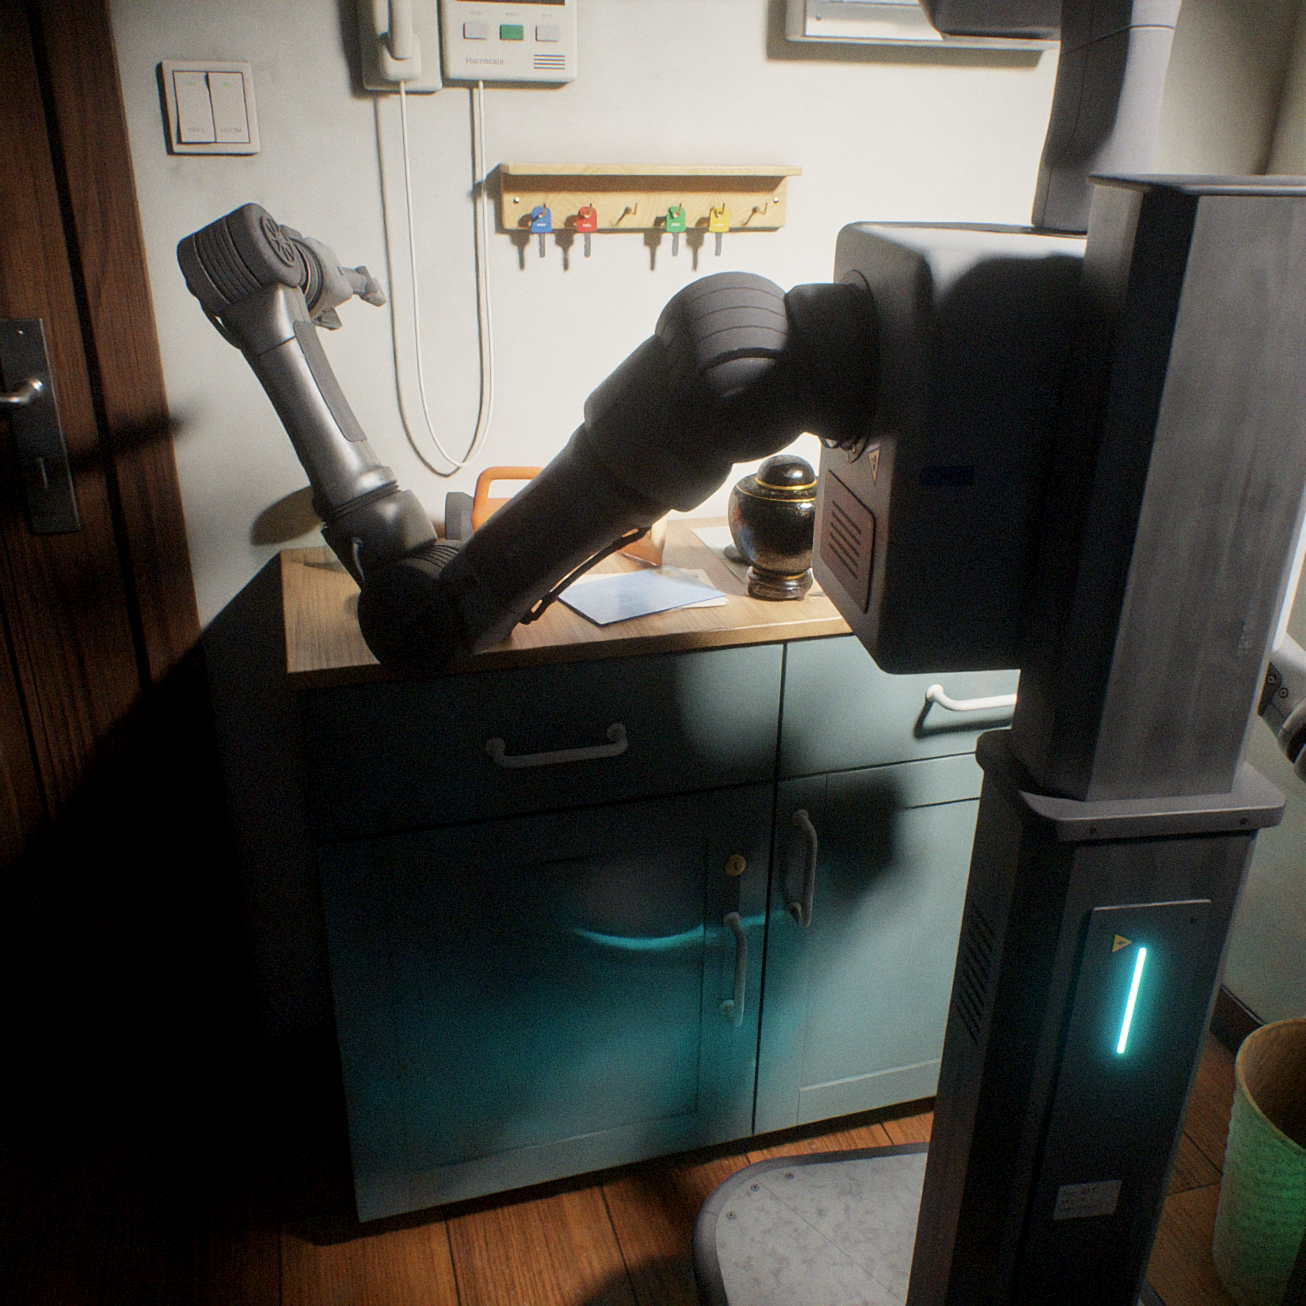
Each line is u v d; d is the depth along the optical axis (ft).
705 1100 5.103
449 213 4.506
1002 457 2.469
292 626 4.133
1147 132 2.465
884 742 4.618
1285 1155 4.414
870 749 4.613
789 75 4.655
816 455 5.332
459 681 4.014
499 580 3.048
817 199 4.879
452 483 4.918
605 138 4.557
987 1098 2.739
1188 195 1.958
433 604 3.114
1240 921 6.044
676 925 4.702
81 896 5.177
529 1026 4.694
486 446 4.897
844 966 5.051
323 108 4.251
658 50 4.486
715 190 4.704
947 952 5.190
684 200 4.686
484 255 4.560
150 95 4.089
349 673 3.865
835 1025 5.173
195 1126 5.572
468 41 4.226
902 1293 3.887
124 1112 5.641
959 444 2.444
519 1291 4.841
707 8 4.476
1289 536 2.244
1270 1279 4.647
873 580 2.650
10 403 4.146
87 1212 5.138
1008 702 4.527
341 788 4.047
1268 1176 4.515
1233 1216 4.785
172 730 4.948
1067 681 2.364
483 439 4.818
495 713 4.099
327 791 4.037
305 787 5.271
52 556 4.592
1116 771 2.405
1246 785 2.499
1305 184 1.988
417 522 3.234
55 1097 5.533
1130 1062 2.662
